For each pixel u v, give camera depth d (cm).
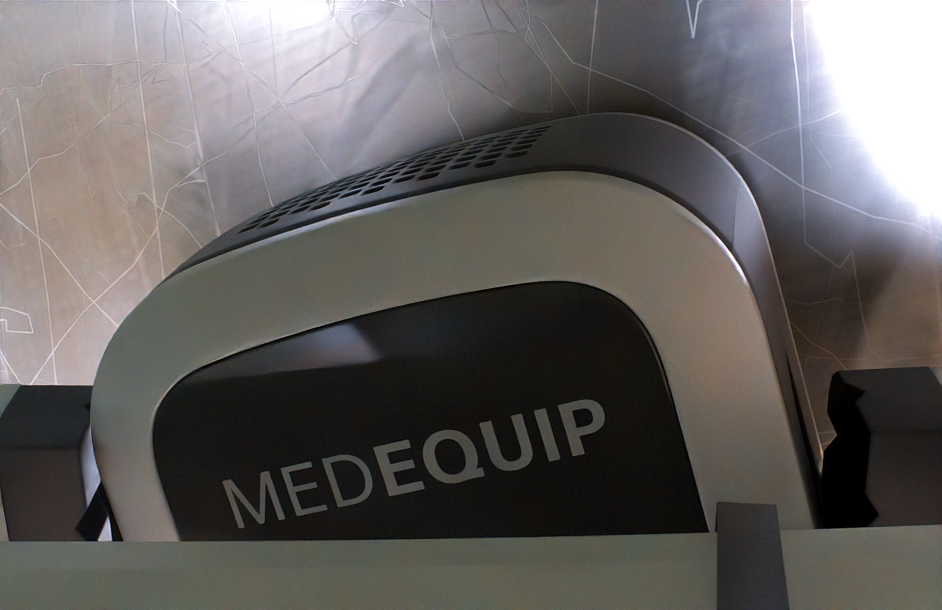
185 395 13.4
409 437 13.1
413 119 18.2
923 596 9.5
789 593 9.6
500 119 18.0
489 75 17.9
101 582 9.8
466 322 12.7
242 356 13.2
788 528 12.9
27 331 19.9
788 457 12.9
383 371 13.0
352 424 13.1
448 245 12.8
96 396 14.0
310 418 13.2
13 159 19.3
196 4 18.3
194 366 13.3
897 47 16.9
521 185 12.8
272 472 13.4
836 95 17.2
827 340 17.9
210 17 18.3
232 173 18.8
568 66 17.7
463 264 12.7
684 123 17.6
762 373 12.7
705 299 12.5
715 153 16.2
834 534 10.4
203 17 18.3
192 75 18.6
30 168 19.3
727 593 8.9
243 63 18.4
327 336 13.0
